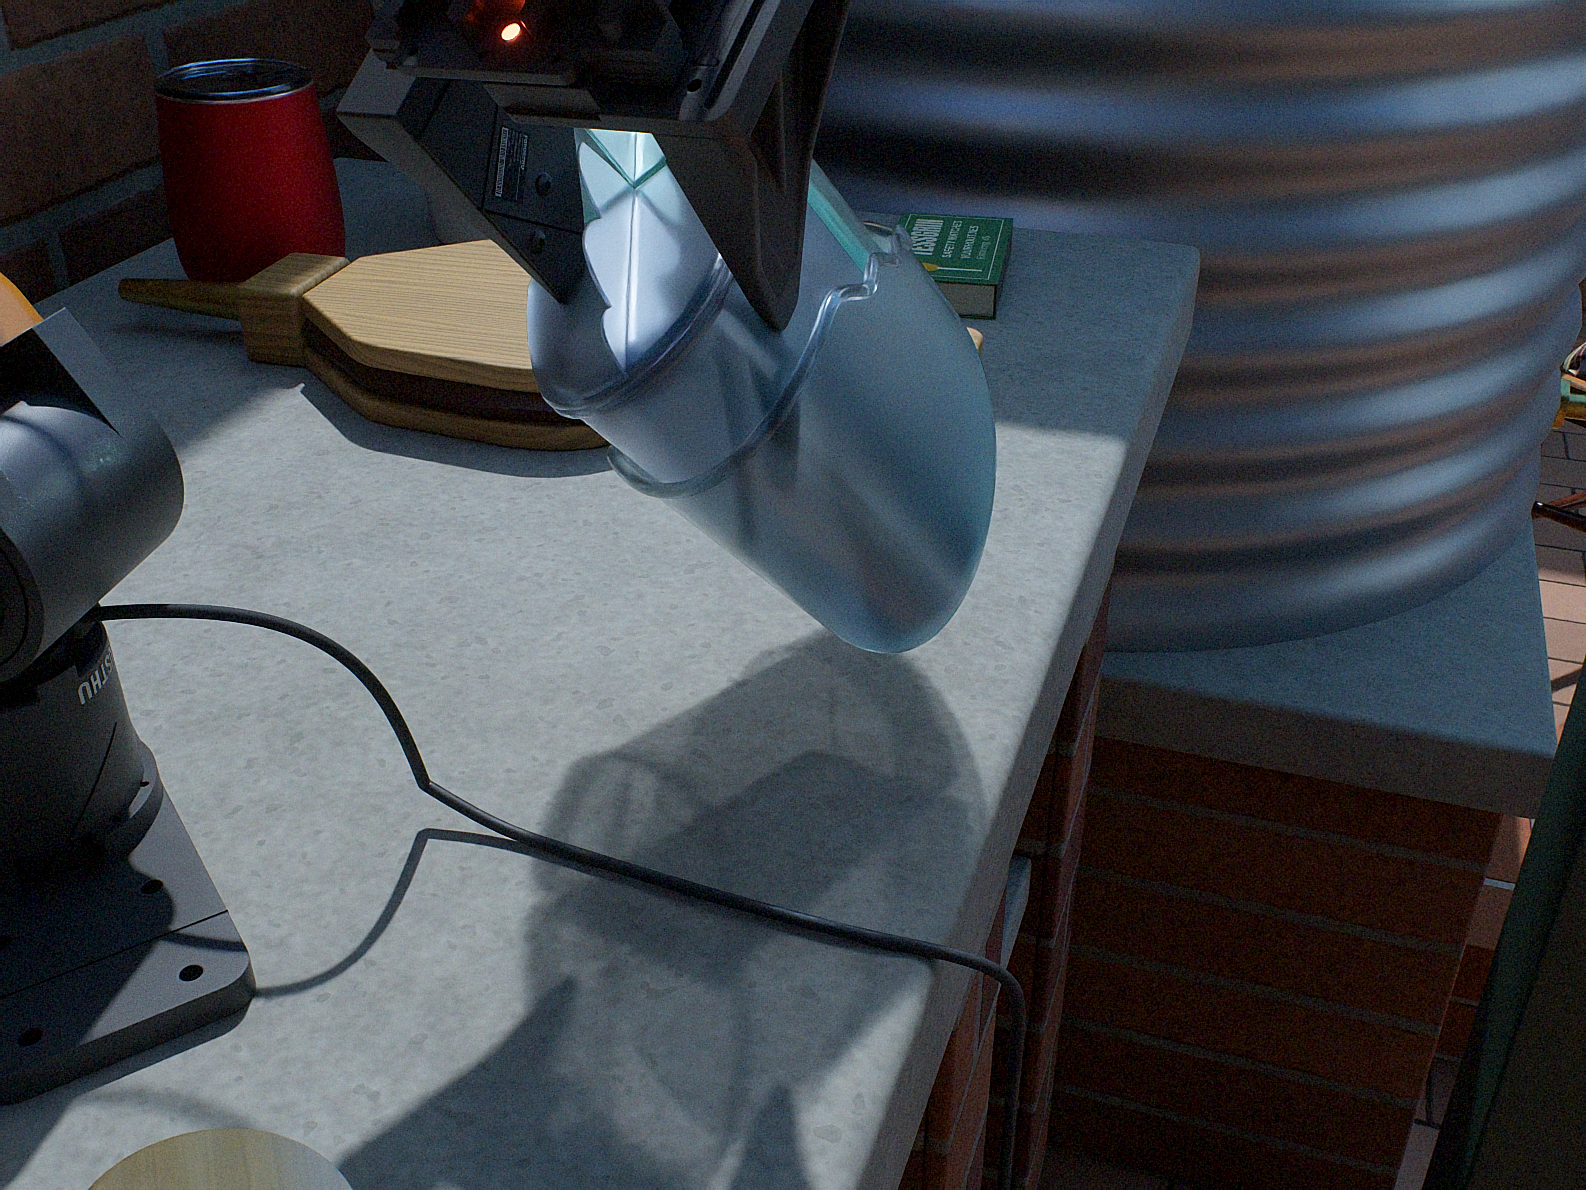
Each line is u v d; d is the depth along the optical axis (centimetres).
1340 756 113.9
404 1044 40.8
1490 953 147.8
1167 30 96.1
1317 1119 134.3
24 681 42.5
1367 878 120.7
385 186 104.0
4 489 37.8
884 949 43.7
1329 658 118.6
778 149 36.1
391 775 50.4
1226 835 123.0
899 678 55.0
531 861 46.9
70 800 44.1
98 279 89.3
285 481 67.9
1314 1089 132.8
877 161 107.0
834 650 56.5
